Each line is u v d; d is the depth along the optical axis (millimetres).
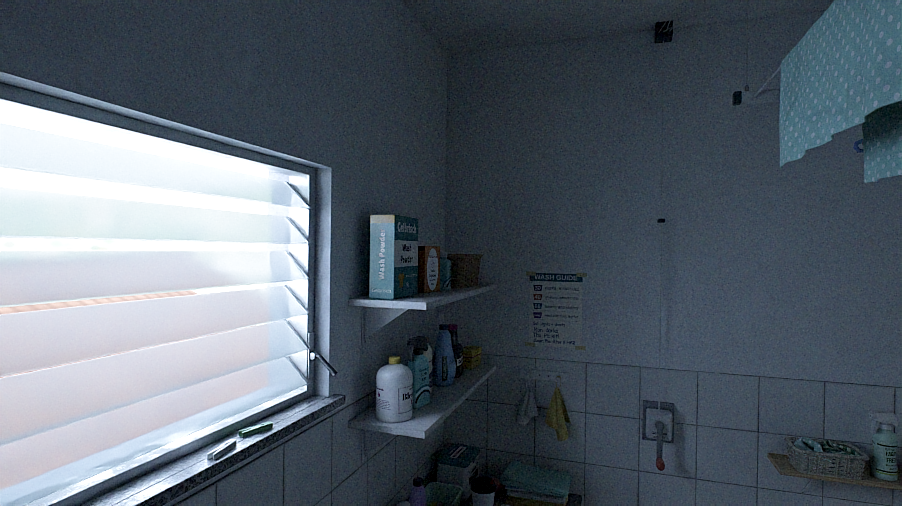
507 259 2071
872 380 1669
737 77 1802
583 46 1976
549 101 2018
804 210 1734
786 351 1750
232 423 1034
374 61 1517
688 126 1854
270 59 1064
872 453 1662
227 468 914
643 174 1903
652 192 1893
